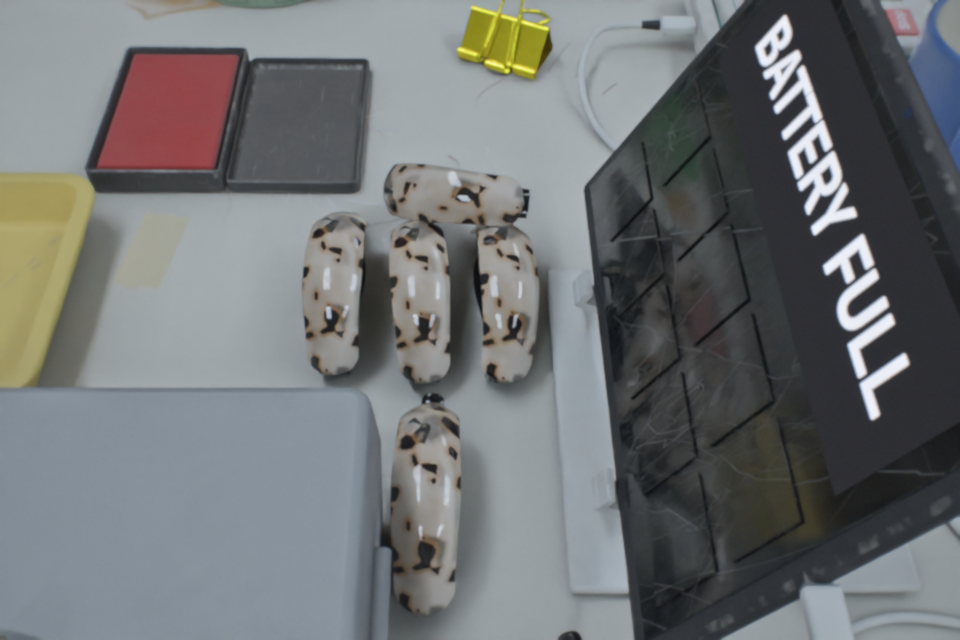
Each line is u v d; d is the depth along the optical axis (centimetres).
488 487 42.6
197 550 30.3
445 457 38.1
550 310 48.0
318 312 43.8
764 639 38.6
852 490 28.6
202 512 31.1
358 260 44.6
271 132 56.4
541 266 50.7
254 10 64.3
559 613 39.2
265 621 29.0
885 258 30.2
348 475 32.1
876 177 31.6
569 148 56.5
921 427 27.1
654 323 40.3
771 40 39.2
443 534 37.0
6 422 33.1
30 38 62.0
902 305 29.0
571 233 52.2
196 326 47.9
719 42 42.7
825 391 30.8
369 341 47.5
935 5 49.3
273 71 59.9
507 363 44.0
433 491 37.2
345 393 34.1
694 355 37.4
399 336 43.9
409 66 60.9
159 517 31.0
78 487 31.6
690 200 40.7
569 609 39.3
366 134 56.9
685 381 37.5
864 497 28.2
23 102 58.1
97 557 30.1
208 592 29.5
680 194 41.5
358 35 62.8
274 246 51.3
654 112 46.1
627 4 65.5
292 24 63.4
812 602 28.7
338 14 64.2
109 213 52.6
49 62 60.5
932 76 48.3
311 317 43.9
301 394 34.0
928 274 28.5
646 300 41.6
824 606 28.6
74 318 48.0
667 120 44.4
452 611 39.1
